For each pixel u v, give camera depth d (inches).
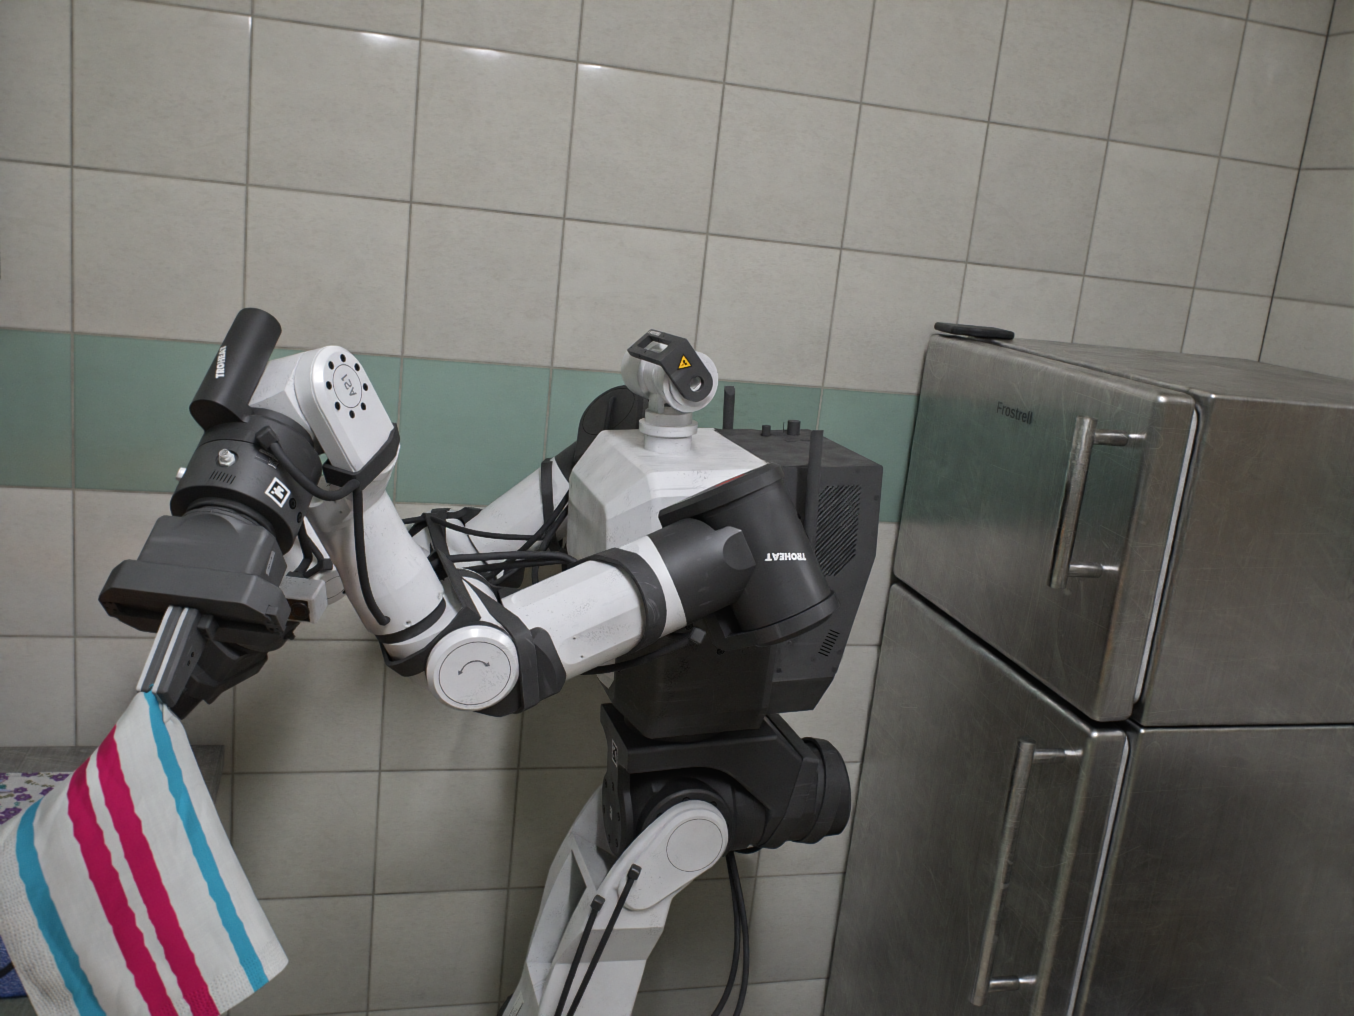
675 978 75.74
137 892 28.84
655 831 51.25
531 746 69.19
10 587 59.67
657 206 63.35
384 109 58.70
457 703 38.75
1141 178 70.27
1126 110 68.96
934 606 67.20
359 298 60.60
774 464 42.37
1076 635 52.99
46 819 28.46
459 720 67.64
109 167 56.19
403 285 61.01
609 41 60.63
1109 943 54.85
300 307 59.97
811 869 76.35
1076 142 68.63
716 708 49.69
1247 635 52.46
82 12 54.33
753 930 76.37
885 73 64.75
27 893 28.05
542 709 68.79
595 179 62.17
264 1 56.15
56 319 57.21
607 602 40.36
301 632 64.07
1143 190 70.50
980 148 67.22
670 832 51.05
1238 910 56.46
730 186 64.08
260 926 30.84
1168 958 56.05
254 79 56.86
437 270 61.25
